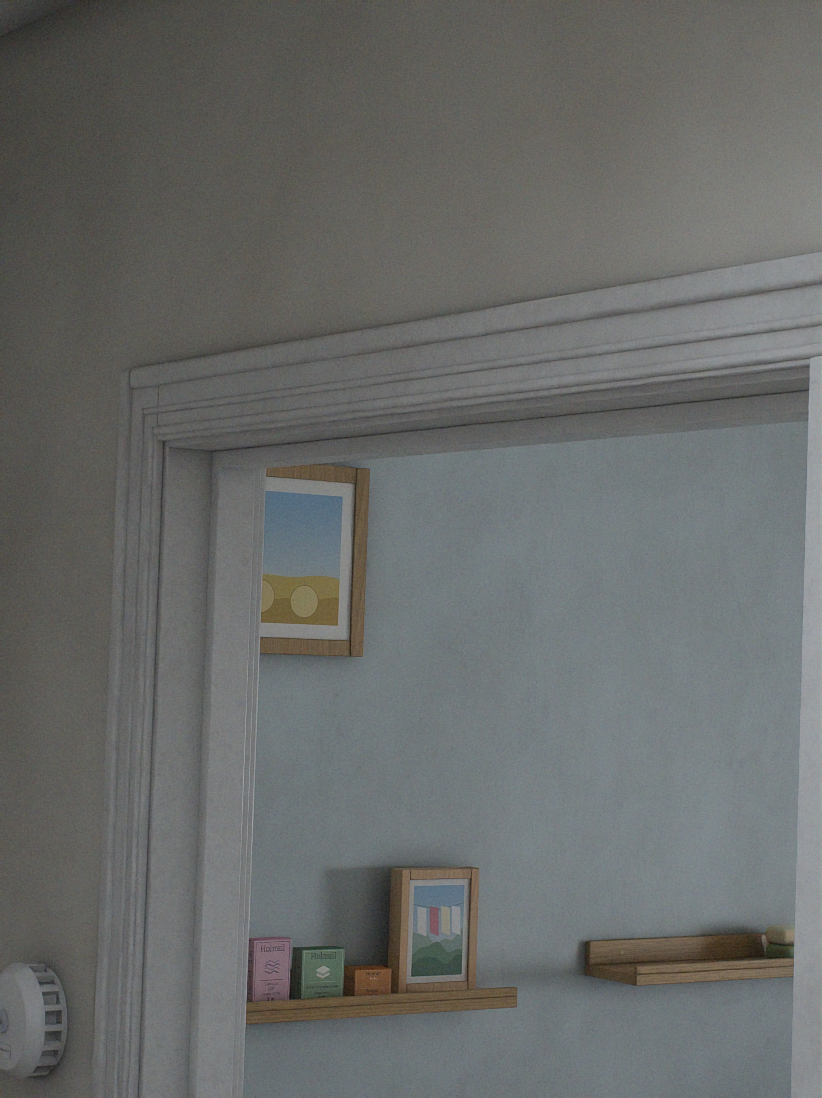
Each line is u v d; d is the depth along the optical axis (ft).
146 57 7.560
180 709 7.326
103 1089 7.366
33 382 8.111
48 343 8.032
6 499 8.238
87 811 7.618
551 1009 11.699
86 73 7.903
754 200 5.195
